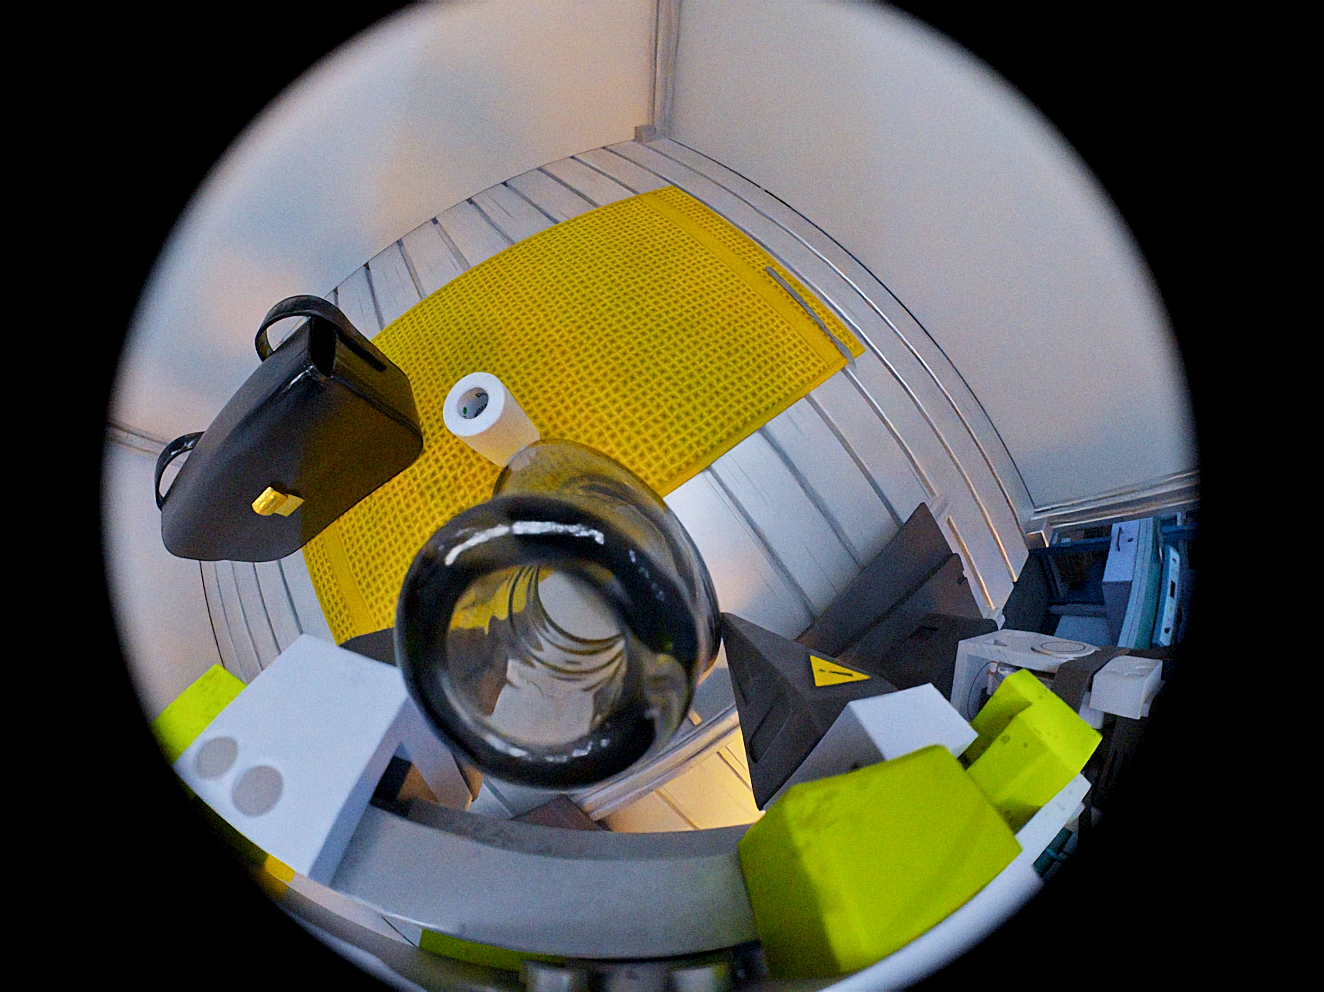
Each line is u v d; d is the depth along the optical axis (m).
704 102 0.271
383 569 0.222
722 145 0.322
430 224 0.313
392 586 0.220
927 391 0.277
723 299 0.282
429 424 0.248
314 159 0.132
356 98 0.106
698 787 0.200
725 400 0.259
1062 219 0.082
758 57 0.167
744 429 0.254
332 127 0.116
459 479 0.240
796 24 0.104
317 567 0.218
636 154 0.352
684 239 0.300
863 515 0.247
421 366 0.260
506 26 0.116
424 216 0.306
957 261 0.206
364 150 0.168
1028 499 0.259
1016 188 0.101
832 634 0.202
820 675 0.060
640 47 0.203
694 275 0.287
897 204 0.217
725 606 0.230
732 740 0.192
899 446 0.271
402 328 0.270
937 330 0.282
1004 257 0.157
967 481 0.261
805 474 0.252
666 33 0.177
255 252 0.158
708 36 0.168
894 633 0.194
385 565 0.223
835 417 0.264
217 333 0.177
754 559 0.238
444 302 0.276
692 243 0.298
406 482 0.238
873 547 0.242
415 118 0.174
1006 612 1.046
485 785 0.194
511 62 0.167
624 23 0.159
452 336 0.267
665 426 0.253
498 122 0.241
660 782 0.184
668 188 0.324
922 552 0.215
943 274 0.230
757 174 0.327
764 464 0.252
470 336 0.267
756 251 0.300
